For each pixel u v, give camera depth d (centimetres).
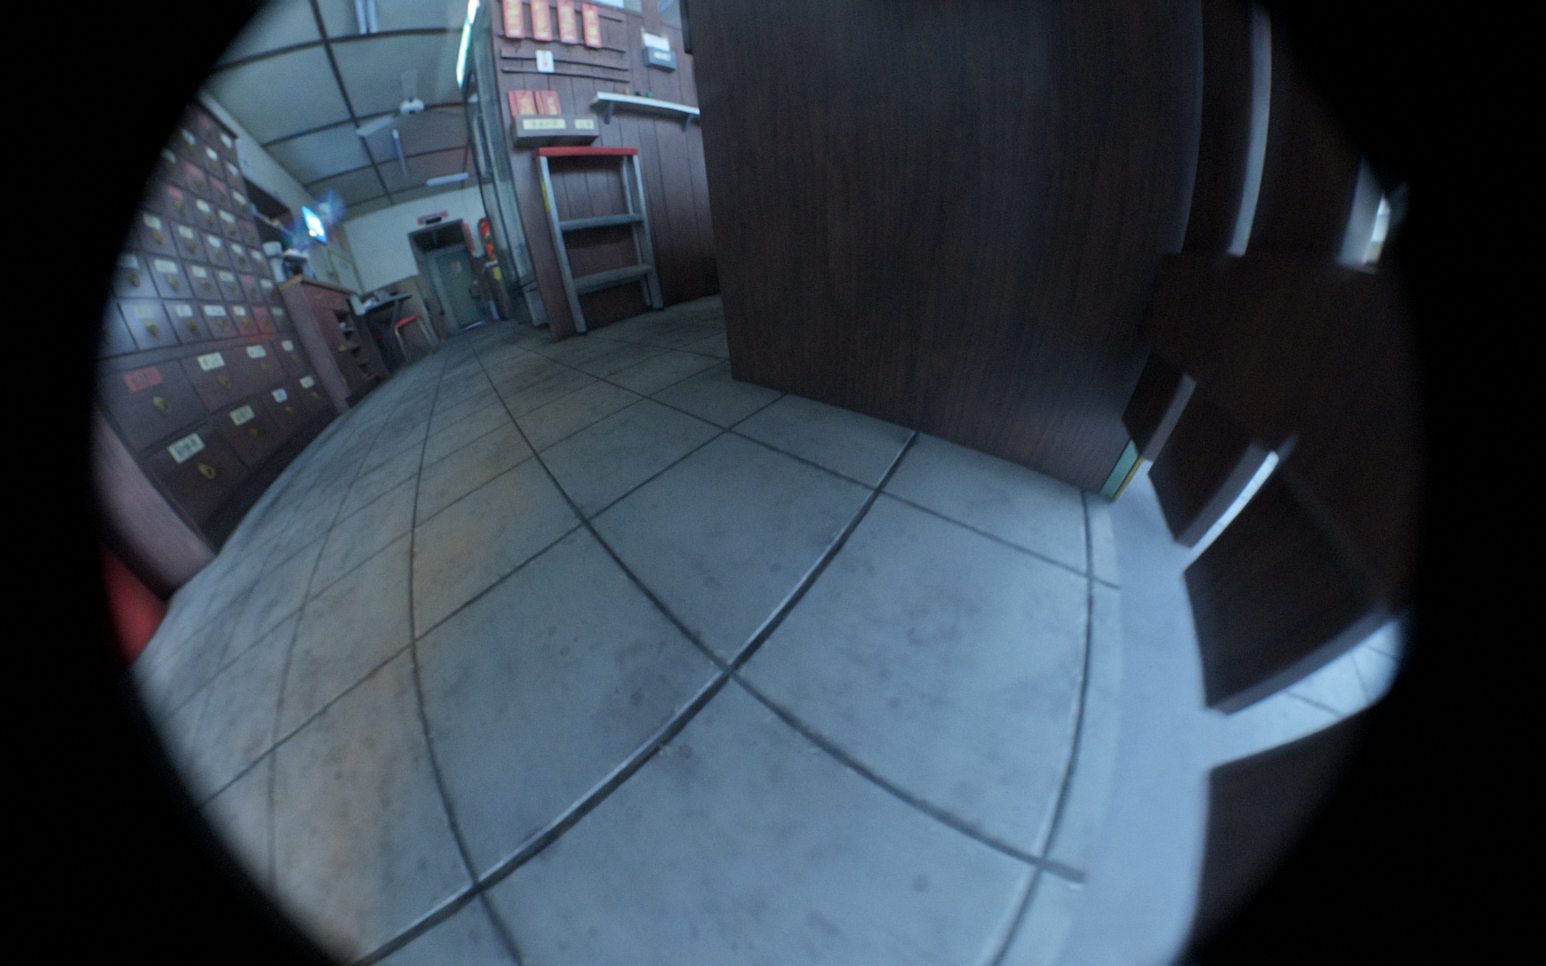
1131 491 22.6
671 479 32.2
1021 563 19.5
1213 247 6.9
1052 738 9.8
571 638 18.0
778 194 30.8
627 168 101.1
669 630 18.7
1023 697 12.2
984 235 20.8
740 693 15.2
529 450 40.1
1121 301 15.6
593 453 37.7
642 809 9.9
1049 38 8.0
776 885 7.0
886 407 37.0
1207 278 6.9
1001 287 22.2
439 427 53.8
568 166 84.4
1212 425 7.7
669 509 28.5
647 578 22.3
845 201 26.9
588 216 99.6
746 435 38.0
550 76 60.8
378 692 11.6
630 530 26.5
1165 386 12.5
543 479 33.9
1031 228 18.0
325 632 13.9
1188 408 9.8
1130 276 14.3
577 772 11.0
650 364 66.0
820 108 22.1
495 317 448.2
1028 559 19.6
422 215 296.3
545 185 75.9
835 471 31.1
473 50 58.0
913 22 12.5
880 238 27.0
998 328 24.2
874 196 24.9
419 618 17.7
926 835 7.9
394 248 283.6
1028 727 10.7
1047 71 9.9
